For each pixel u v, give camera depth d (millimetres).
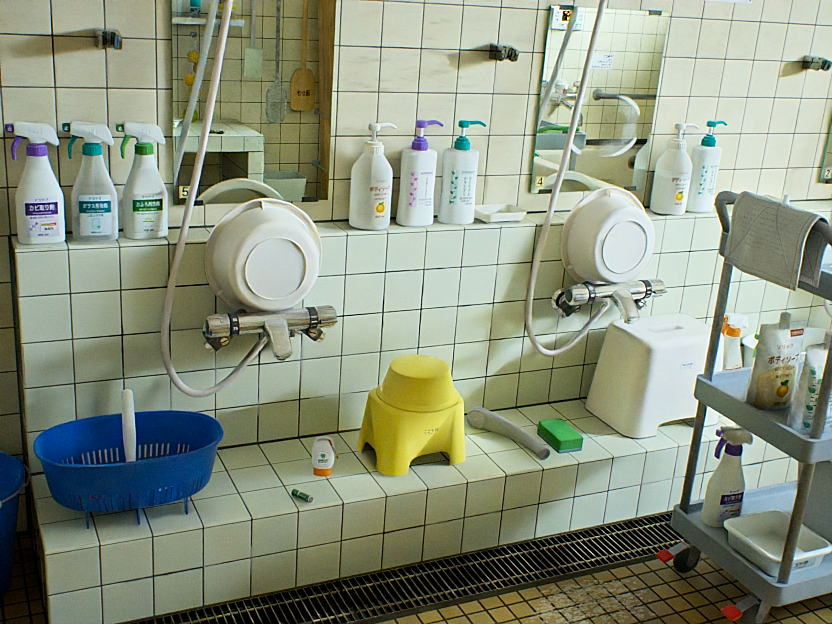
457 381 2511
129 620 1992
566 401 2681
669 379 2491
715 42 2625
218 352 2208
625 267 2493
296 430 2359
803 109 2833
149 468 1929
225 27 2008
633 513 2506
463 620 2074
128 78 2032
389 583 2181
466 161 2337
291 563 2113
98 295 2052
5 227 2027
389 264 2317
